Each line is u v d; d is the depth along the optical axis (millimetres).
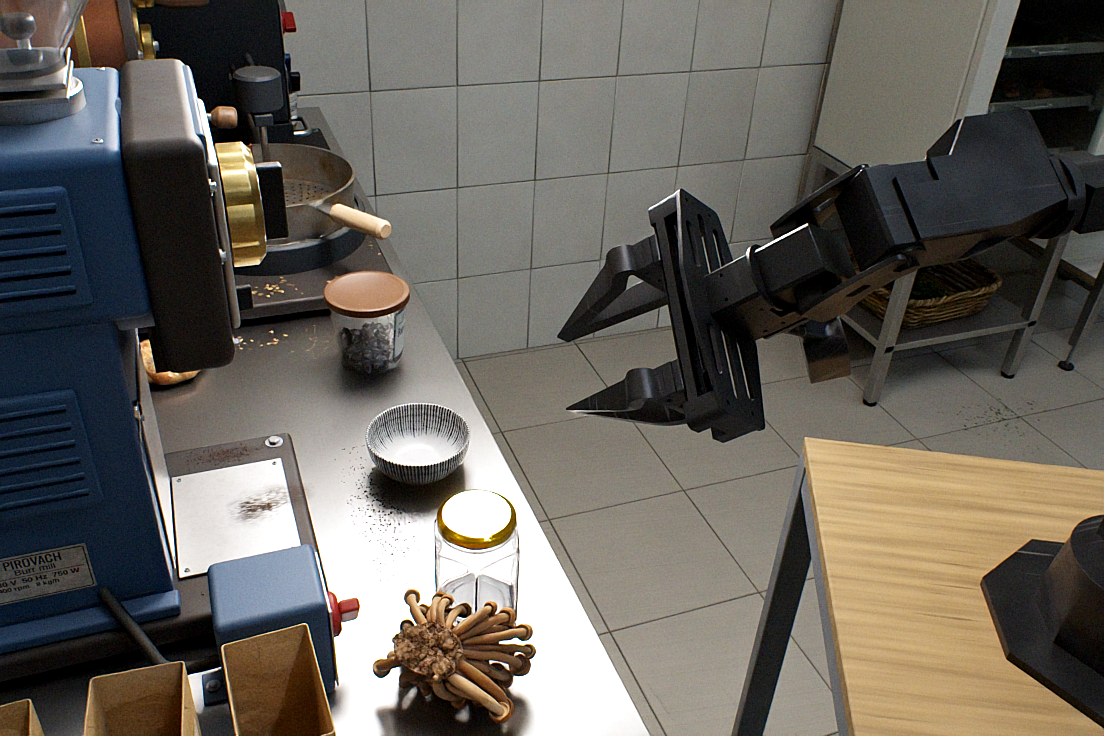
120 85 688
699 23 2351
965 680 760
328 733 552
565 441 2344
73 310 619
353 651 787
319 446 1011
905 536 899
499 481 977
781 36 2451
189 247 621
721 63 2431
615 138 2438
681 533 2089
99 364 651
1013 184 487
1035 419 2524
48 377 643
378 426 989
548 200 2465
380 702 747
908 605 825
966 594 840
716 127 2527
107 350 648
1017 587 837
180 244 618
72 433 665
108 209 593
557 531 2075
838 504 933
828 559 868
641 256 573
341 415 1059
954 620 813
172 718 613
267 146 1289
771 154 2637
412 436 1015
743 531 2104
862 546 885
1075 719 734
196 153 593
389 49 2118
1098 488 974
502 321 2615
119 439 687
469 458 1006
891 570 860
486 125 2295
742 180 2649
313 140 1683
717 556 2034
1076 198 492
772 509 2170
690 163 2558
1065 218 501
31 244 582
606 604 1905
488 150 2331
